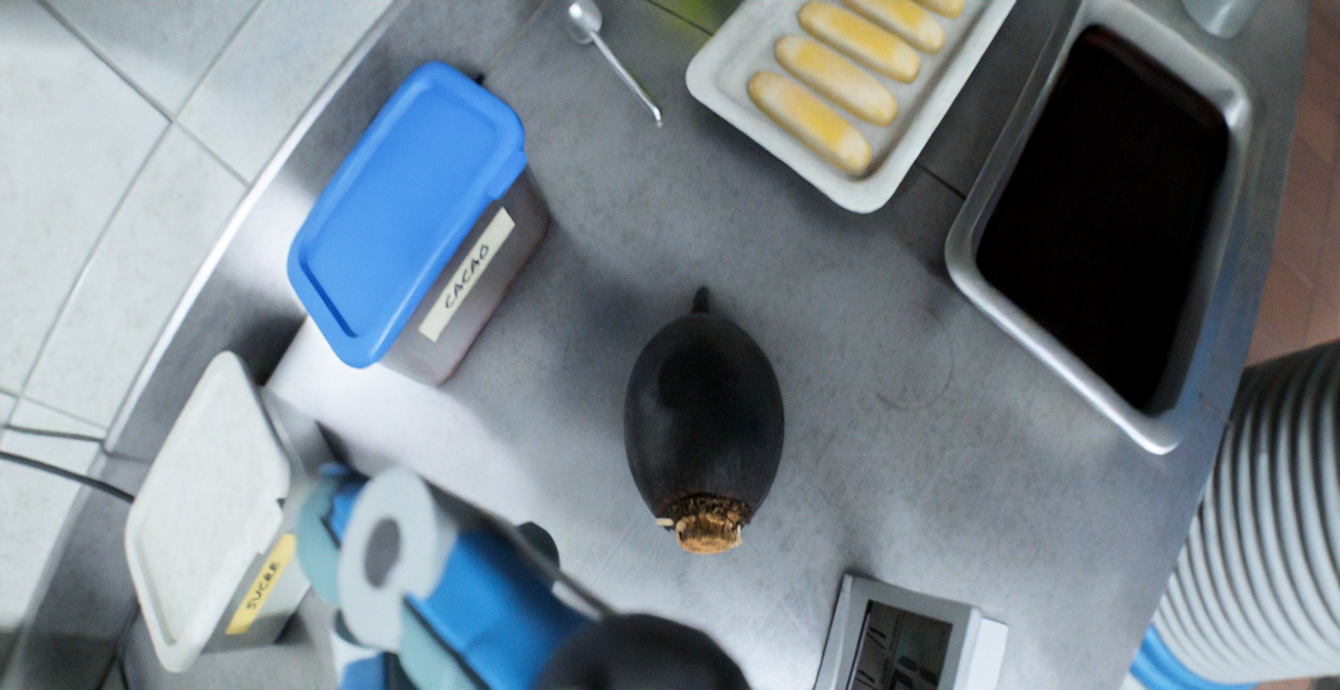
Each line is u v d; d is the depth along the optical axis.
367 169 0.343
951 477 0.291
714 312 0.350
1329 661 0.424
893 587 0.248
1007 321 0.268
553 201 0.401
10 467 0.260
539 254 0.390
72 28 0.208
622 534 0.322
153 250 0.306
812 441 0.315
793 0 0.405
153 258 0.308
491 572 0.091
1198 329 0.241
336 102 0.363
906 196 0.346
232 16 0.283
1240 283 0.275
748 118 0.360
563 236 0.390
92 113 0.236
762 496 0.260
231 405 0.314
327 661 0.335
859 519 0.297
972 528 0.281
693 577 0.307
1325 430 0.426
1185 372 0.237
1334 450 0.411
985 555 0.275
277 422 0.337
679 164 0.388
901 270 0.332
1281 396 0.524
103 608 0.352
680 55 0.418
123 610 0.371
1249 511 0.529
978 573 0.273
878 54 0.365
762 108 0.380
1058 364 0.255
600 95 0.422
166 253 0.315
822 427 0.316
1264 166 0.290
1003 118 0.347
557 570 0.095
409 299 0.297
